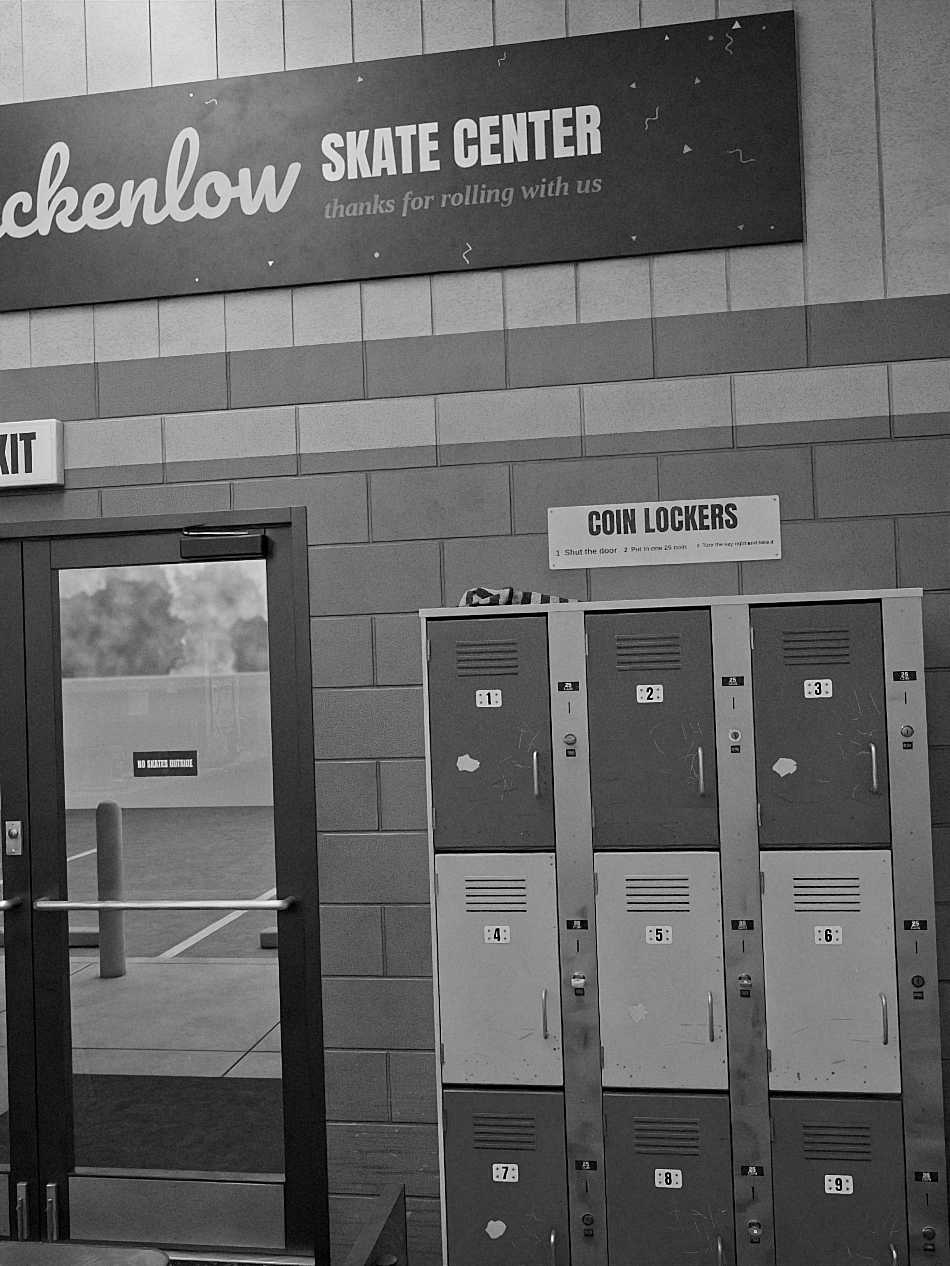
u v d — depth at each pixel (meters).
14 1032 3.557
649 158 3.240
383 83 3.365
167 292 3.460
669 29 3.237
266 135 3.419
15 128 3.547
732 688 2.751
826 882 2.707
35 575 3.571
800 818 2.720
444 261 3.328
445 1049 2.844
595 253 3.259
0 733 3.581
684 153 3.225
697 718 2.761
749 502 3.197
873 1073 2.685
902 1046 2.678
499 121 3.309
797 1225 2.706
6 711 3.579
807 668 2.723
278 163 3.411
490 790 2.837
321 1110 3.360
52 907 3.466
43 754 3.557
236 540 3.412
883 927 2.687
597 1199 2.782
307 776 3.383
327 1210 3.353
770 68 3.191
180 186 3.459
